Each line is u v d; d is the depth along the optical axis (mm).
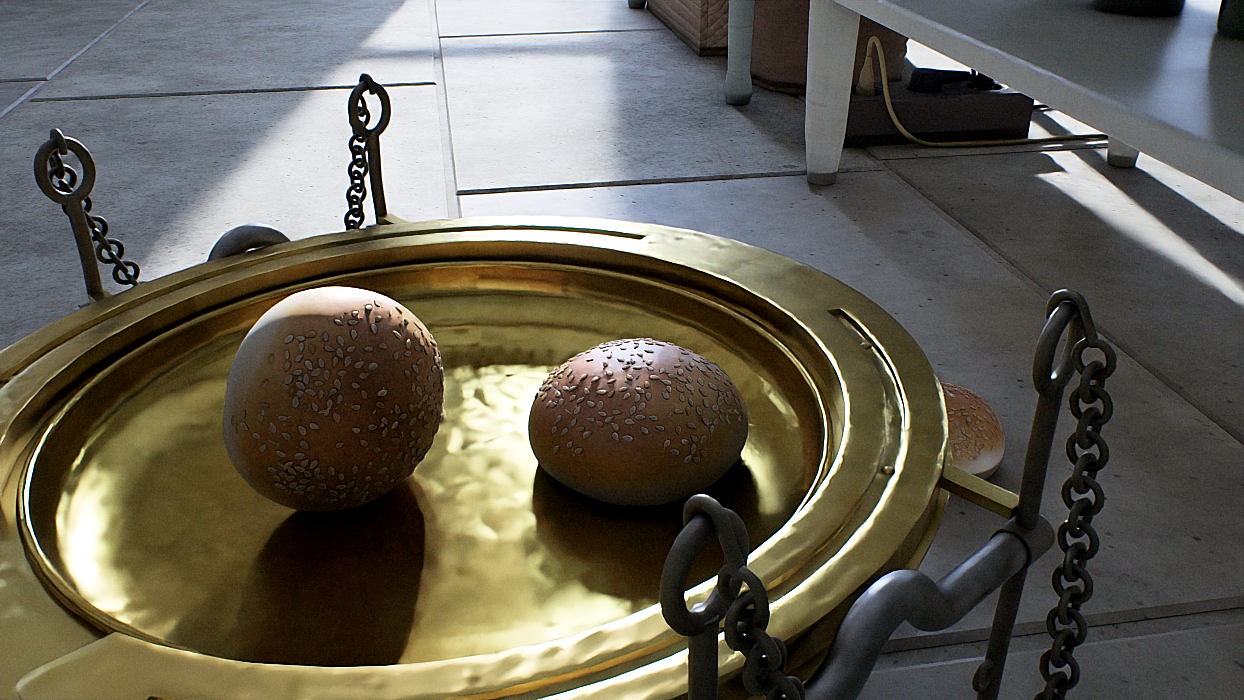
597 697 260
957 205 1049
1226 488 621
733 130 1283
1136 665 496
